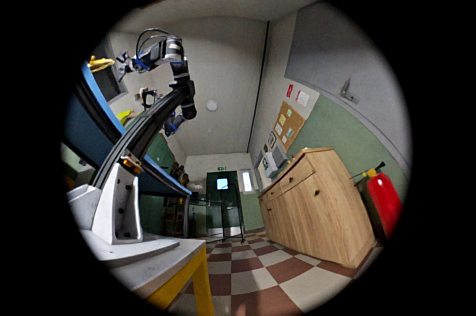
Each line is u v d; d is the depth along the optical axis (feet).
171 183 1.802
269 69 4.909
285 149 4.600
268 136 6.671
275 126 5.459
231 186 9.568
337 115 1.740
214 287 0.824
